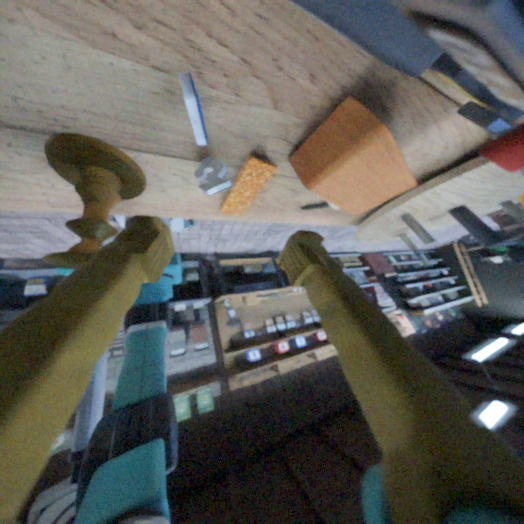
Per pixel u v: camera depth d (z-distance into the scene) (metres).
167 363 1.935
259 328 2.468
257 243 2.117
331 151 0.156
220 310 2.422
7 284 1.818
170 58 0.115
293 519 1.255
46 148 0.152
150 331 0.401
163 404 0.233
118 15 0.096
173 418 0.219
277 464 1.702
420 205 0.322
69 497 0.339
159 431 0.204
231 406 1.936
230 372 1.968
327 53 0.125
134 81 0.123
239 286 2.027
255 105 0.150
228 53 0.117
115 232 0.159
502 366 2.721
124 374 0.285
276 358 2.193
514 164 0.055
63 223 1.153
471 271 4.022
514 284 3.584
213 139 0.173
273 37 0.113
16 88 0.117
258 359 2.061
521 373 2.476
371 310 0.058
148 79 0.123
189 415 1.623
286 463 1.632
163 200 0.248
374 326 0.052
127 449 0.186
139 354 0.332
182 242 1.743
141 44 0.107
